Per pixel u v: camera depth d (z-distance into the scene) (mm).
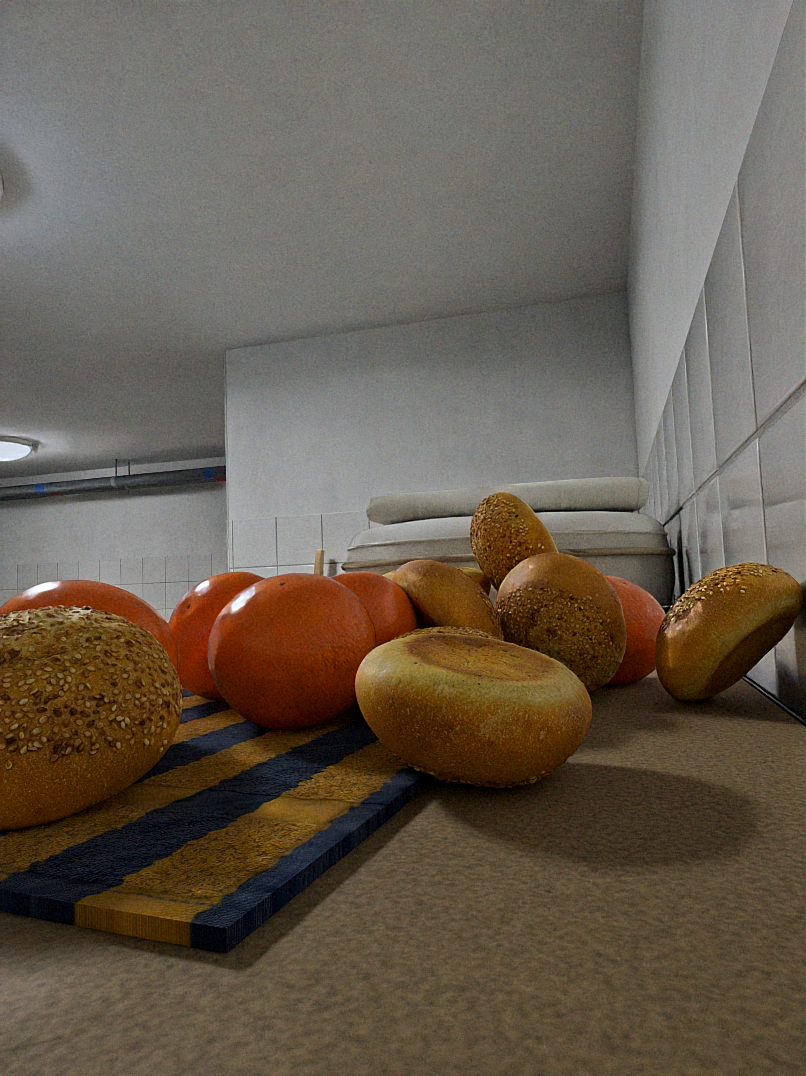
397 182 1353
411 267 1716
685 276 707
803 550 315
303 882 141
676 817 175
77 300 1830
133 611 251
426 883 142
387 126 1188
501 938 119
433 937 120
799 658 333
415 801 197
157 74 1049
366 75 1068
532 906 130
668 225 828
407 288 1836
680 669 307
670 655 310
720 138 484
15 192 1337
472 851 158
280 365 2189
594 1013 97
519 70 1070
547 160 1301
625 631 351
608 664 349
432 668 196
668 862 148
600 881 140
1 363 2289
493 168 1320
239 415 2218
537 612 353
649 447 1393
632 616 381
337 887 142
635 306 1563
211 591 355
